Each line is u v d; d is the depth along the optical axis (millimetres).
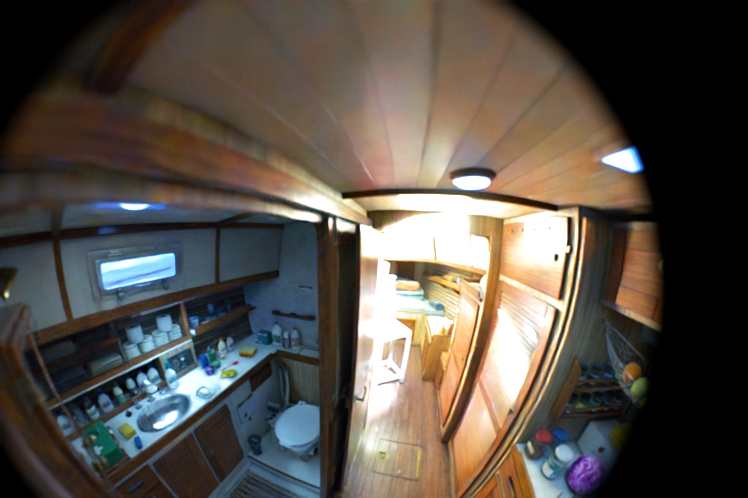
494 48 86
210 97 193
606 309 345
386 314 2278
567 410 408
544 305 579
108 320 726
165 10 53
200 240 1100
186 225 991
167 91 159
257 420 1494
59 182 98
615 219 294
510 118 182
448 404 1512
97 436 579
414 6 72
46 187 88
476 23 68
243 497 1080
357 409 1049
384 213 1309
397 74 164
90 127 88
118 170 141
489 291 1120
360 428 1369
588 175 213
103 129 98
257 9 84
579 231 388
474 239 1800
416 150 374
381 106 235
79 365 772
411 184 650
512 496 418
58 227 403
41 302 446
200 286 1174
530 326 666
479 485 703
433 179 561
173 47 101
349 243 875
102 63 71
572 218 411
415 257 2856
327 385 778
